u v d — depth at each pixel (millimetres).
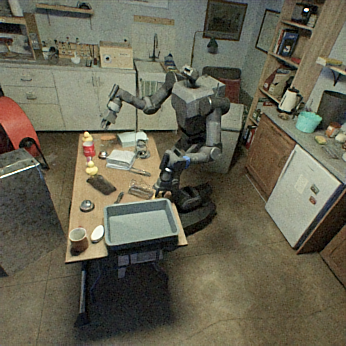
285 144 2235
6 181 1381
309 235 2040
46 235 1817
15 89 2728
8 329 1506
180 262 2011
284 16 2545
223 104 1364
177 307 1730
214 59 3650
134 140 1895
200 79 1553
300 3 2349
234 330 1659
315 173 1888
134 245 1192
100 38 3111
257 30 3395
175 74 1572
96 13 2931
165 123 3490
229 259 2091
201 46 3480
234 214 2518
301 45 2629
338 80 2260
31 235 1712
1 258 1623
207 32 3200
